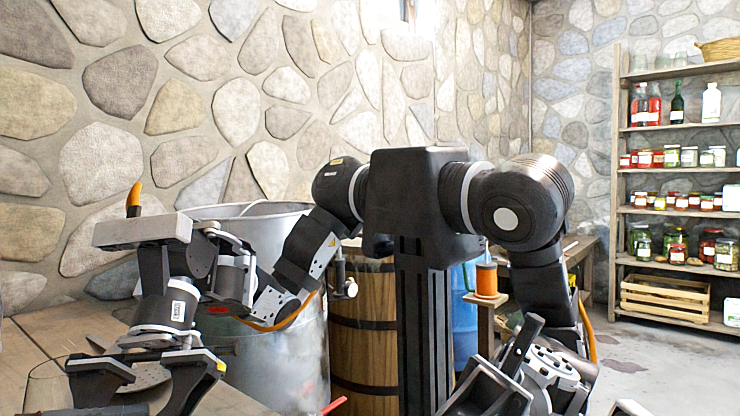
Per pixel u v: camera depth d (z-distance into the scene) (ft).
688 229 9.751
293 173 5.515
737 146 9.151
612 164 9.571
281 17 5.285
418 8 7.837
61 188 3.604
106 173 3.833
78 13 3.629
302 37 5.523
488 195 1.591
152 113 4.132
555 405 1.193
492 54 9.905
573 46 11.013
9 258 3.348
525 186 1.505
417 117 7.617
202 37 4.486
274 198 5.261
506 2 10.382
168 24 4.201
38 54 3.435
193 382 1.219
